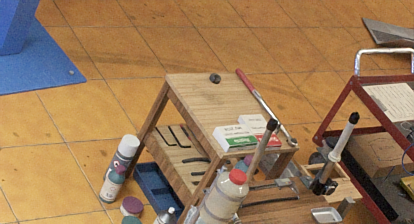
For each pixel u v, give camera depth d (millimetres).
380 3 5672
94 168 3585
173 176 3365
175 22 4584
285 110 4404
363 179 3930
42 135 3604
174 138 3507
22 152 3492
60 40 4099
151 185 3638
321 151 3205
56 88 3846
